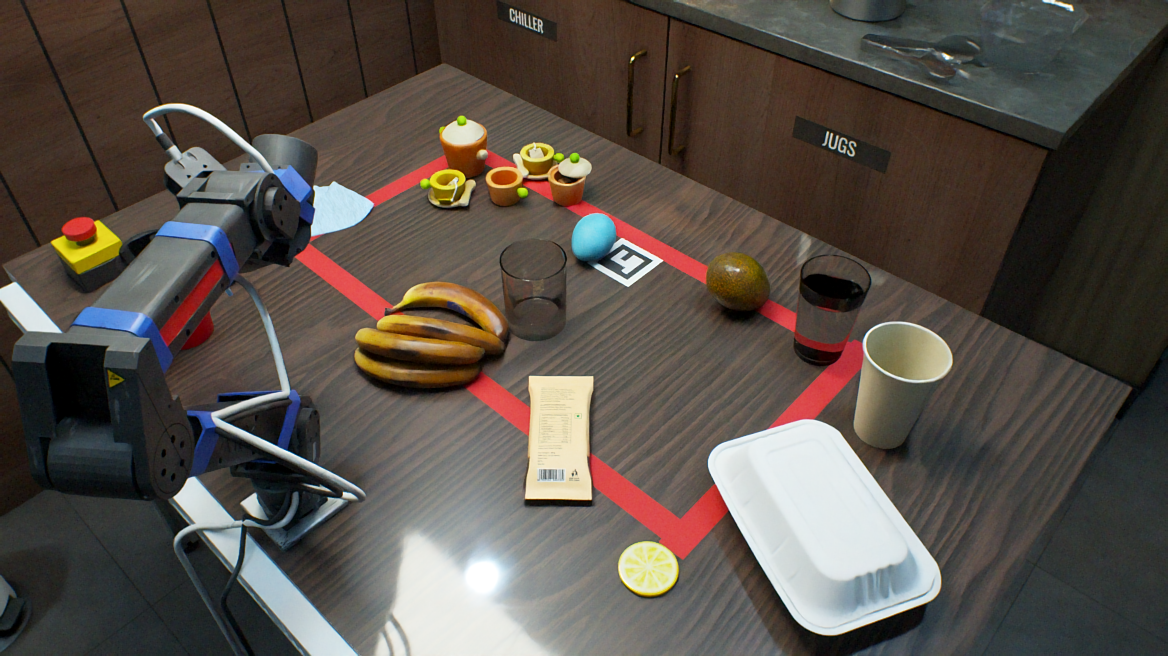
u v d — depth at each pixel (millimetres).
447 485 944
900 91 1267
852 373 1057
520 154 1364
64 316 1154
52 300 1178
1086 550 1697
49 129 1512
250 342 1112
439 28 1959
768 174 1524
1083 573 1660
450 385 1038
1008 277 1407
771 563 821
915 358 953
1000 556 870
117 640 1588
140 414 558
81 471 573
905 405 908
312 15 1795
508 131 1485
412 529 903
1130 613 1599
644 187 1356
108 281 1203
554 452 943
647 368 1069
